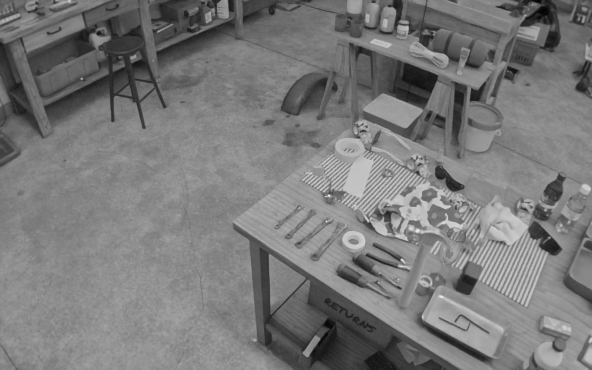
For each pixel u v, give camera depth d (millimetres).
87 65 3328
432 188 1533
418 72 3478
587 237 1351
